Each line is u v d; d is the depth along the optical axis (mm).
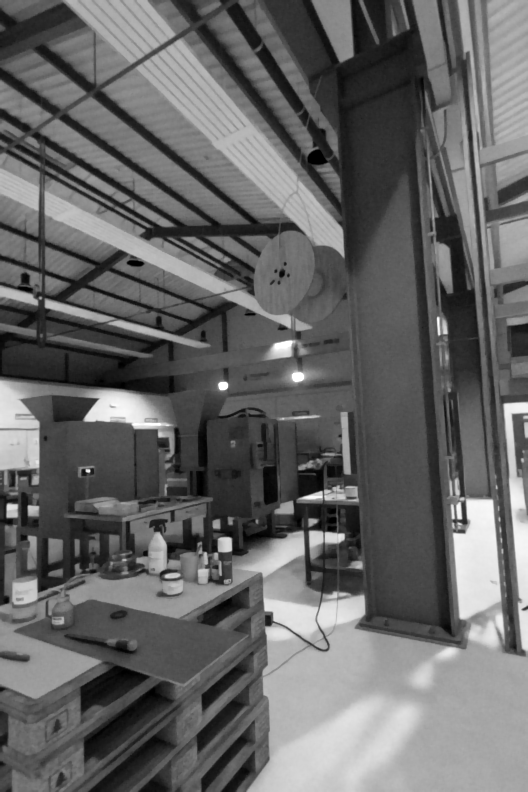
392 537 3519
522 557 5133
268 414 21482
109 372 25094
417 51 3494
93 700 1319
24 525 4617
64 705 1170
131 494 4907
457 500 3252
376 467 3614
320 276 3952
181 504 4354
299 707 2440
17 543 4580
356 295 3777
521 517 7476
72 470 4275
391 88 3692
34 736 1098
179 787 1539
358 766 1987
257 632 2043
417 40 3498
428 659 2902
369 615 3466
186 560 2020
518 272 3048
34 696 1129
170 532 7401
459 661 2861
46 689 1159
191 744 1610
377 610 3549
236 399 22488
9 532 5858
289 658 2976
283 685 2665
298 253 3619
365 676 2728
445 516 3198
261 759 1989
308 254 3539
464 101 3343
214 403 6559
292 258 3666
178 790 1531
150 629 1496
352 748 2103
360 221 3796
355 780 1907
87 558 5163
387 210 3680
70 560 4026
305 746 2129
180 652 1322
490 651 2975
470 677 2670
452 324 10327
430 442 3411
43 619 1621
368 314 3716
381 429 3609
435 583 3339
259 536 6811
